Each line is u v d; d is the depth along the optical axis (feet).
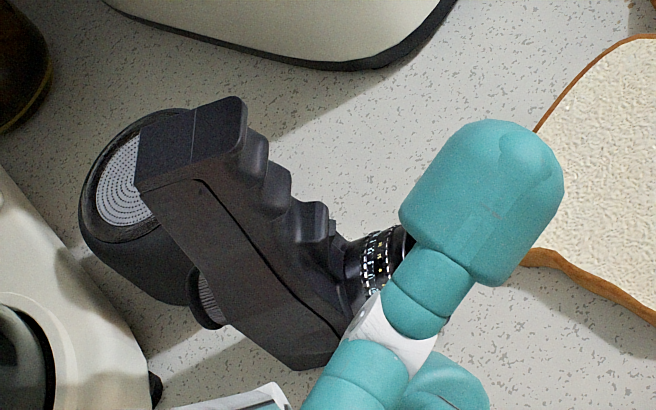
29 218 2.152
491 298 1.733
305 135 2.075
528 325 1.681
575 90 1.778
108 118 2.366
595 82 1.767
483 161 0.741
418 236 0.754
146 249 1.830
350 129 2.029
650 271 1.577
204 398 1.908
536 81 1.881
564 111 1.770
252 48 2.162
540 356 1.649
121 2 2.357
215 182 1.475
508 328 1.695
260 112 2.158
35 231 2.113
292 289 1.637
